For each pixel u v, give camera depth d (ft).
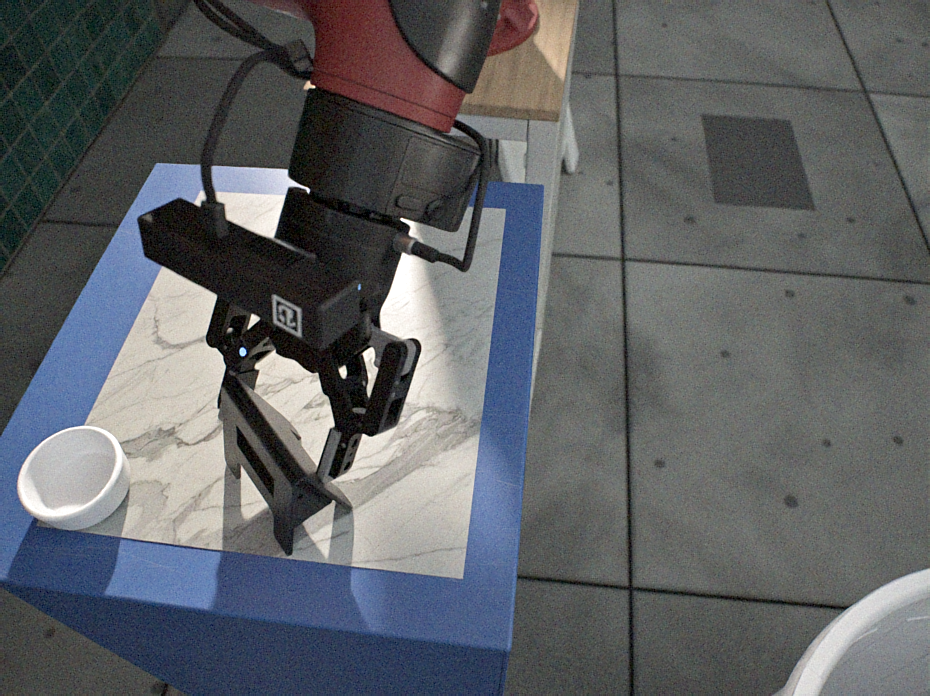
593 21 8.938
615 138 7.472
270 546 1.488
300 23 9.085
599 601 4.577
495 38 2.808
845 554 4.710
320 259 1.257
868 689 3.382
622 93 7.964
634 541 4.820
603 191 6.965
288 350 1.407
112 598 1.432
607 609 4.545
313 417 1.679
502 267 1.960
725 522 4.878
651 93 7.955
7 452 1.640
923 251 6.394
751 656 4.339
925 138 7.402
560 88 2.643
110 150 7.580
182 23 9.196
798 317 5.957
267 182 2.203
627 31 8.777
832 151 7.284
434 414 1.676
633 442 5.280
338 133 1.192
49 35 6.808
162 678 2.442
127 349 1.815
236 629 1.640
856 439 5.239
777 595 4.563
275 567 1.463
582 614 4.530
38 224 6.907
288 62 1.268
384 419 1.339
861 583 4.587
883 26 8.809
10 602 4.637
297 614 1.404
